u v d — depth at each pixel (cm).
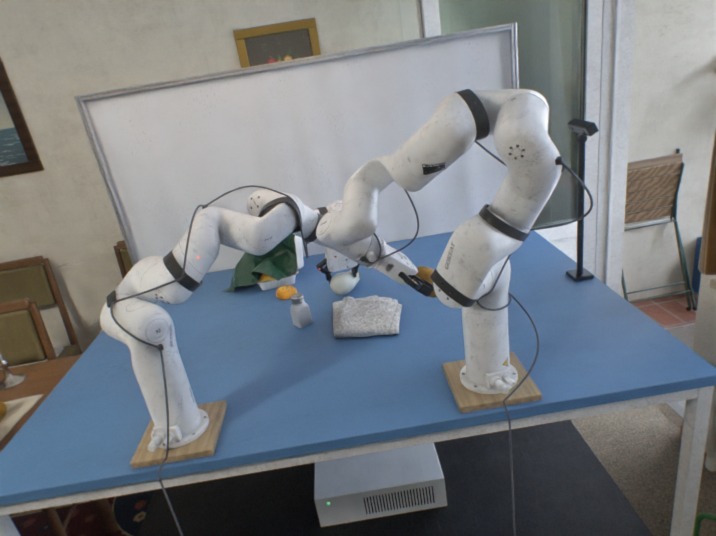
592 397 106.0
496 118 90.7
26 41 224.8
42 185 247.7
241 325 162.2
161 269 104.9
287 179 201.4
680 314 289.7
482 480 172.7
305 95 190.2
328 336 146.7
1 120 234.2
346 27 237.9
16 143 238.5
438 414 108.0
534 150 78.2
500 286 102.3
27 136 237.3
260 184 202.1
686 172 285.4
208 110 190.0
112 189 197.5
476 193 208.9
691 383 106.3
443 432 108.2
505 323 105.5
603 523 150.9
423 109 195.0
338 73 188.1
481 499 165.6
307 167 200.4
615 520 151.2
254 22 232.6
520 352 124.5
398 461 170.3
